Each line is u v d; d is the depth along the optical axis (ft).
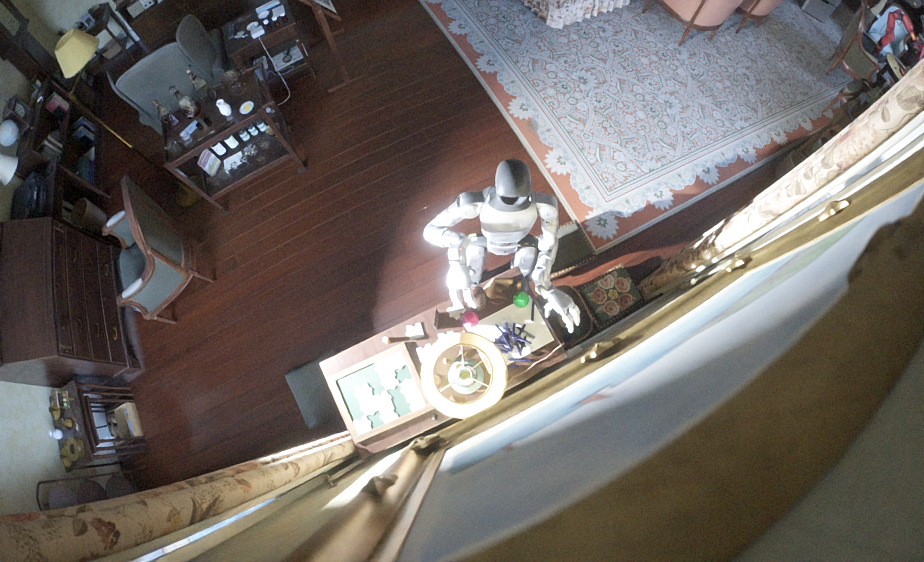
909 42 9.138
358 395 4.920
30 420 4.794
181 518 1.682
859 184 2.873
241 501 2.335
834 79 9.824
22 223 5.257
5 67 5.312
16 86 5.976
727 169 8.666
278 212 8.497
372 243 8.248
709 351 1.214
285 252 8.231
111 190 8.893
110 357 6.680
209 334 7.751
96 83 10.342
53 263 5.736
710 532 0.379
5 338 4.262
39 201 6.037
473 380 4.475
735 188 8.541
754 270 2.447
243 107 6.546
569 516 0.423
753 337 1.027
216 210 8.564
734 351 1.026
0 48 4.708
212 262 8.204
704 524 0.383
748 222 4.006
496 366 3.814
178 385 7.439
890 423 0.356
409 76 9.480
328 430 7.227
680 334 1.906
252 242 8.313
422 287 7.979
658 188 8.510
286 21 7.626
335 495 3.048
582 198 8.450
